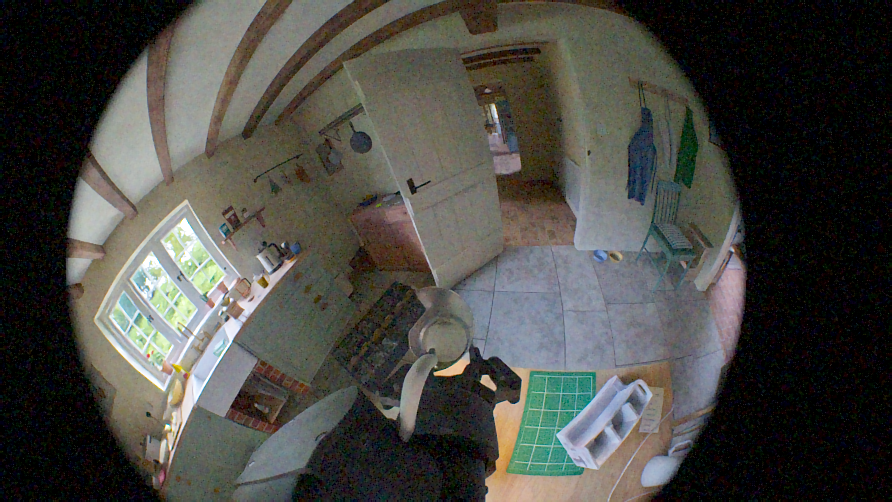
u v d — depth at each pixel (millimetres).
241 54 258
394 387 161
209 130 662
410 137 1008
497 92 4480
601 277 1128
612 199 957
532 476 194
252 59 378
